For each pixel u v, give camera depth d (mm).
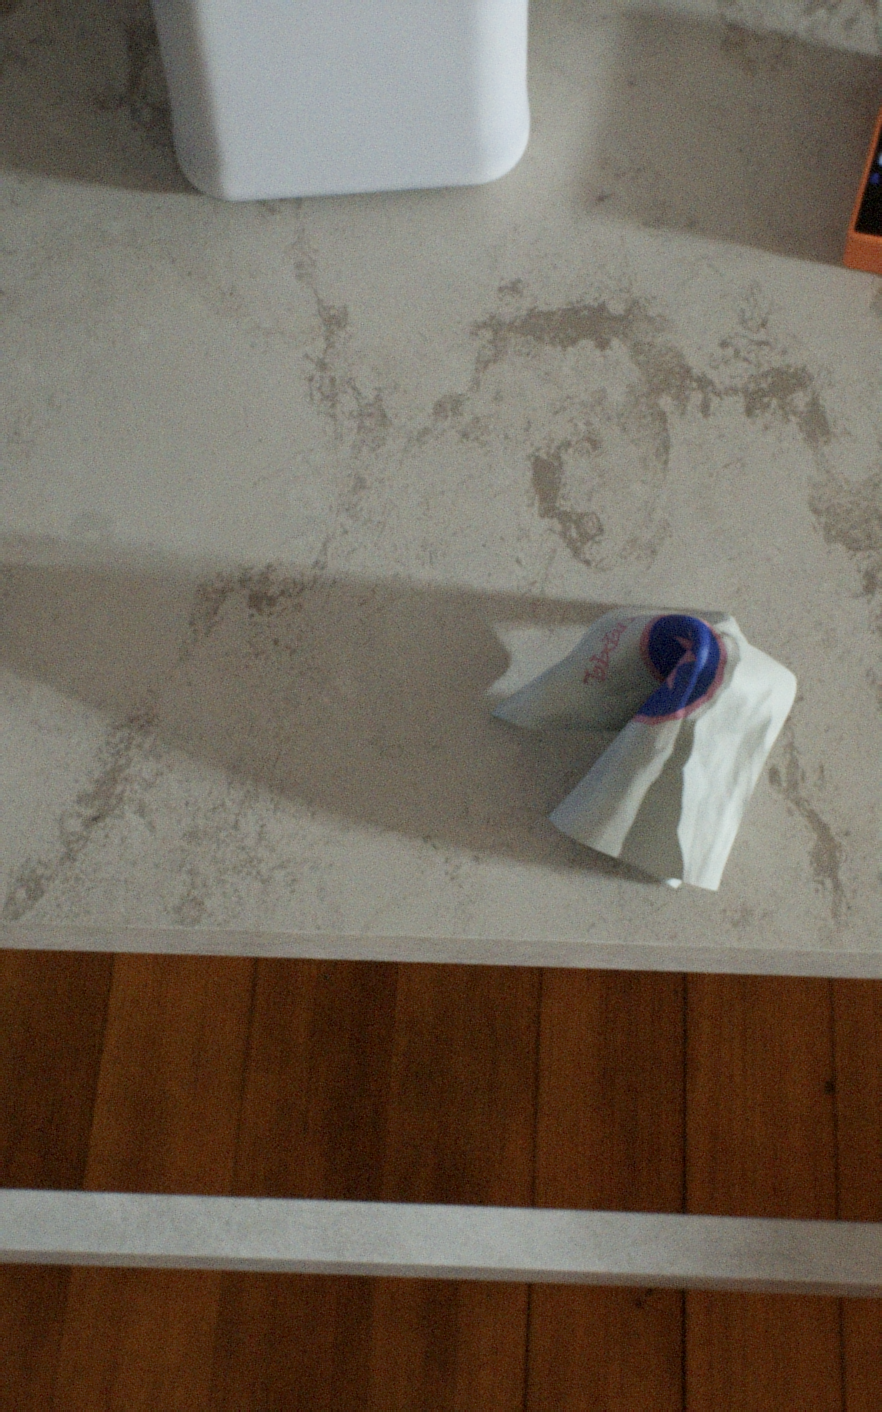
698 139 1225
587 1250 1623
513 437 1138
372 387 1154
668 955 1022
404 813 1041
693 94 1240
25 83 1253
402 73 1115
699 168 1216
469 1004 1945
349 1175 1878
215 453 1137
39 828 1042
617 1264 1618
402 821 1039
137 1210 1643
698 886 1021
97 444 1141
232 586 1100
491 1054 1924
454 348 1164
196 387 1156
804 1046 1921
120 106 1244
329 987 1955
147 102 1245
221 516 1119
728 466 1127
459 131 1155
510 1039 1930
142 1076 1922
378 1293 1832
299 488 1126
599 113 1235
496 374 1156
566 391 1150
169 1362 1811
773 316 1169
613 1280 1639
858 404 1142
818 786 1043
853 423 1137
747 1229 1627
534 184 1213
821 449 1130
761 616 1086
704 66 1249
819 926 1011
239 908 1021
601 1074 1913
